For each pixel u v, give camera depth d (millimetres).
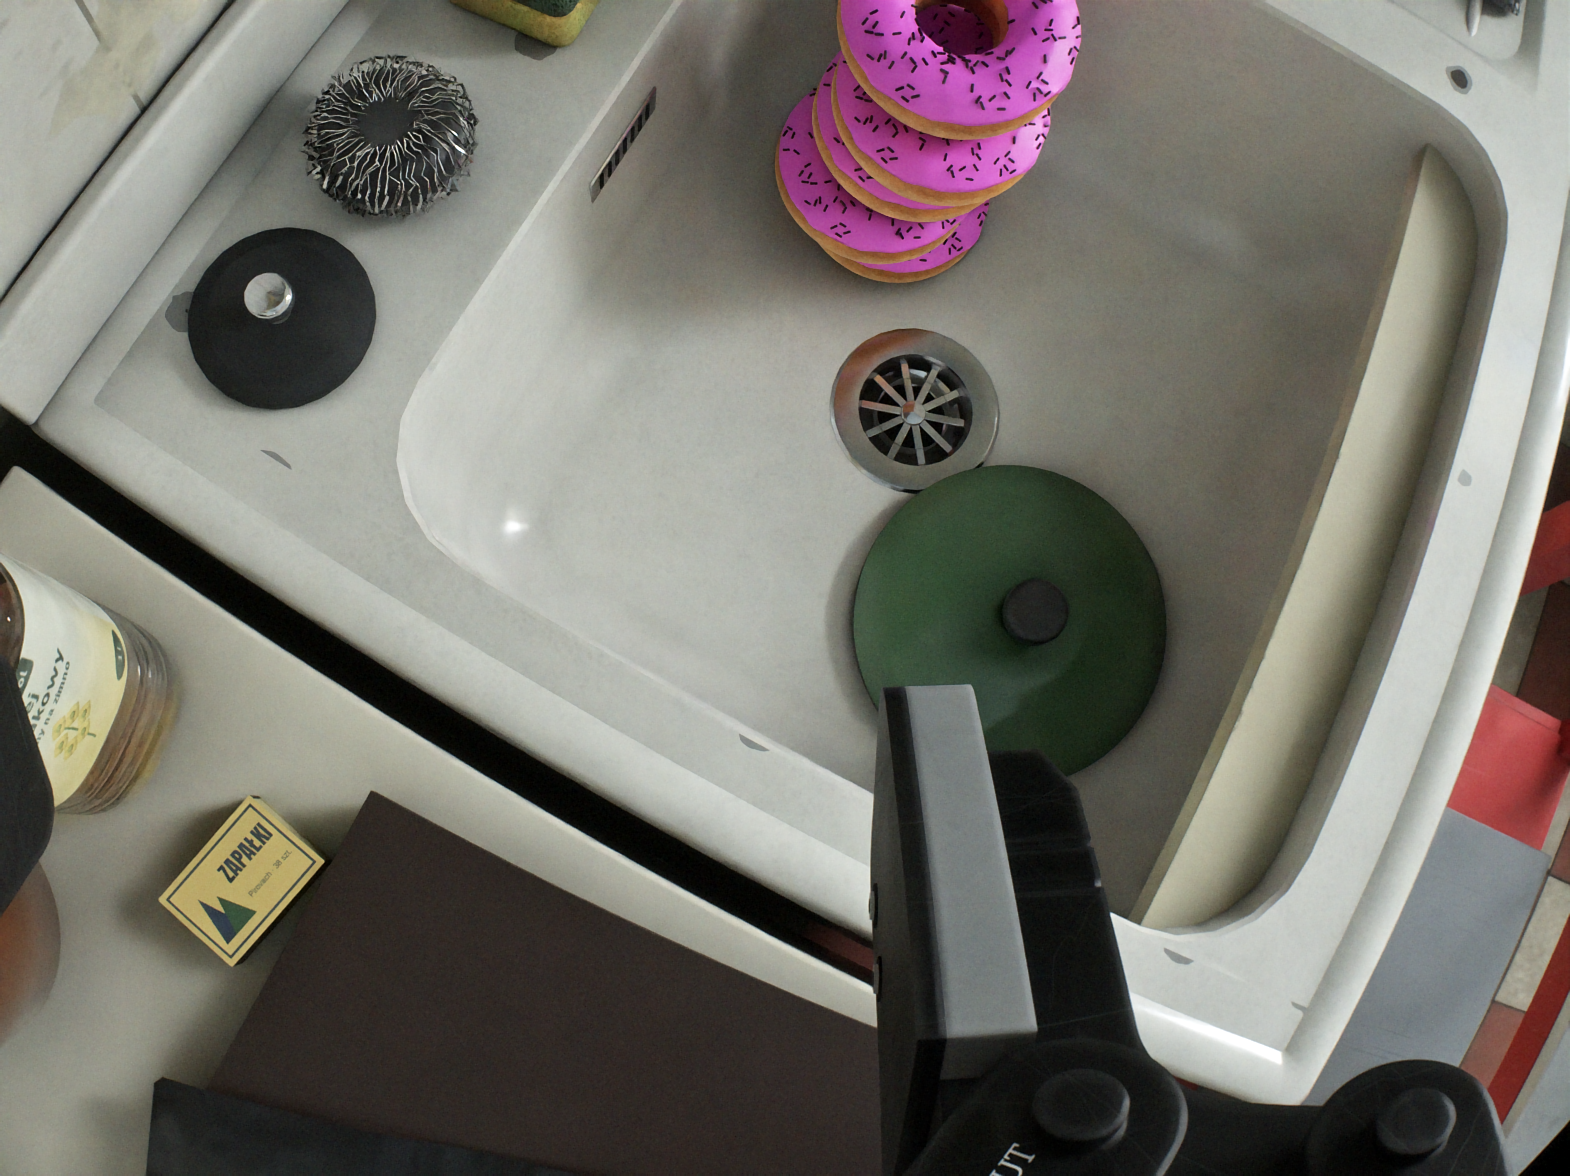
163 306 541
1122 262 723
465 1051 407
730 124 749
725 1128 394
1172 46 651
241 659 479
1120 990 68
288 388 518
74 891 444
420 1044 408
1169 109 688
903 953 73
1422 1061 50
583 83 578
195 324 529
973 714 90
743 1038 407
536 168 562
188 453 516
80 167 485
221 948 423
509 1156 391
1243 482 670
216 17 521
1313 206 679
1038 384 698
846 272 725
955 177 592
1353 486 524
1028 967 71
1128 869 572
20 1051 417
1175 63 659
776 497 677
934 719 90
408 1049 407
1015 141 595
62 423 516
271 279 513
